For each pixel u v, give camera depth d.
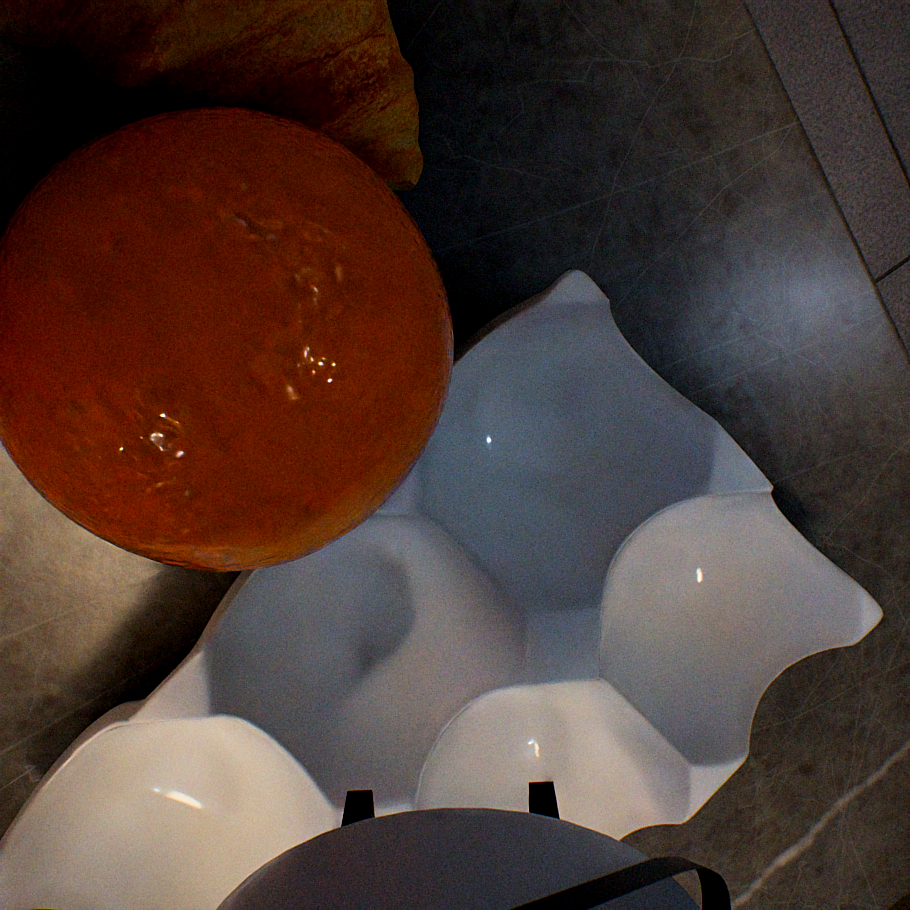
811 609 0.224
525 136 0.212
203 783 0.222
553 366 0.215
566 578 0.204
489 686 0.205
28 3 0.160
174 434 0.135
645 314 0.227
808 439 0.244
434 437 0.201
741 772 0.261
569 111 0.213
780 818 0.267
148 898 0.210
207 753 0.220
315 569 0.216
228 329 0.134
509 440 0.222
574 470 0.221
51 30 0.166
